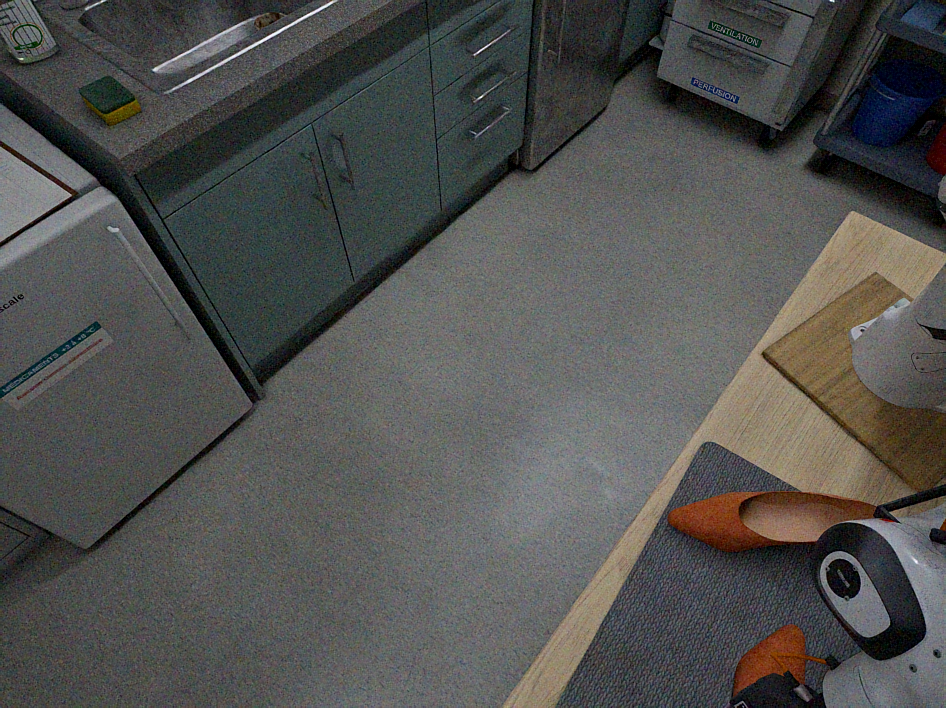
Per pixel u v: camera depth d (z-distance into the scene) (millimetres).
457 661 1455
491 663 1453
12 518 1479
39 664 1453
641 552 850
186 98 1153
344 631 1491
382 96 1539
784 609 810
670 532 865
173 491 1684
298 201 1509
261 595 1537
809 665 774
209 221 1332
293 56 1227
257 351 1699
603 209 2272
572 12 1942
